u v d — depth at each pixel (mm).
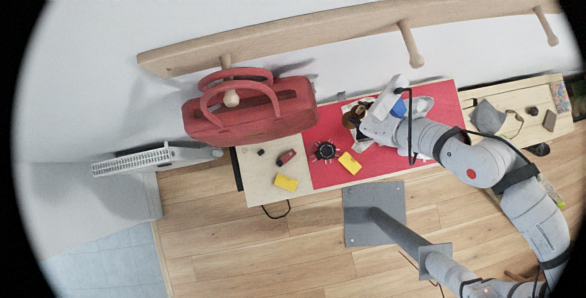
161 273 1739
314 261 1749
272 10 326
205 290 1733
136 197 1531
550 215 315
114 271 1737
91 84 398
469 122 1353
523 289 451
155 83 470
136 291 1729
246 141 598
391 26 406
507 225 1764
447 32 523
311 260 1750
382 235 1749
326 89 820
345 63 603
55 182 965
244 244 1755
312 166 912
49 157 860
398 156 914
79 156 996
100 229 1172
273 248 1754
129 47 326
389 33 477
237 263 1747
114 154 1121
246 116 497
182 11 283
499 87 1366
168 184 1780
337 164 912
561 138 1806
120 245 1750
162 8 268
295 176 911
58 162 1004
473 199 1777
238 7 303
